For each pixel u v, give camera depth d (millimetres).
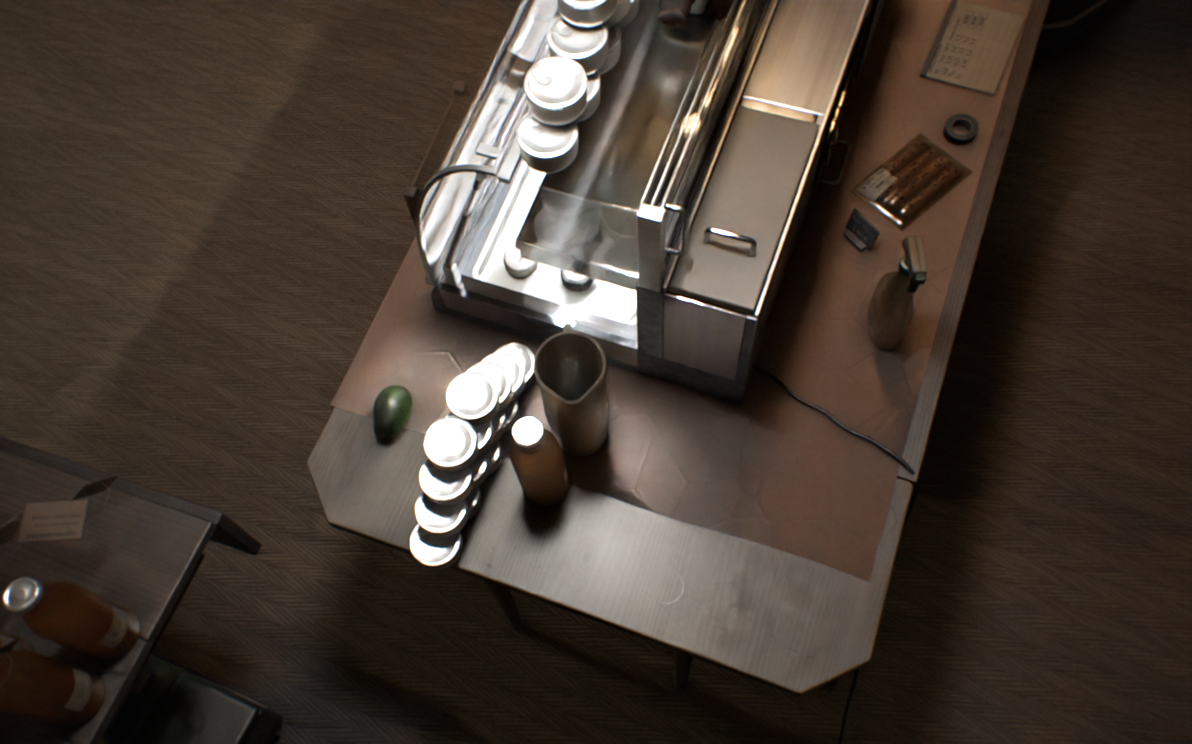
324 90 3235
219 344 2887
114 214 3088
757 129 1754
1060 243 2850
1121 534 2519
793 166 1719
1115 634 2427
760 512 1847
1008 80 2199
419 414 1969
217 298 2949
